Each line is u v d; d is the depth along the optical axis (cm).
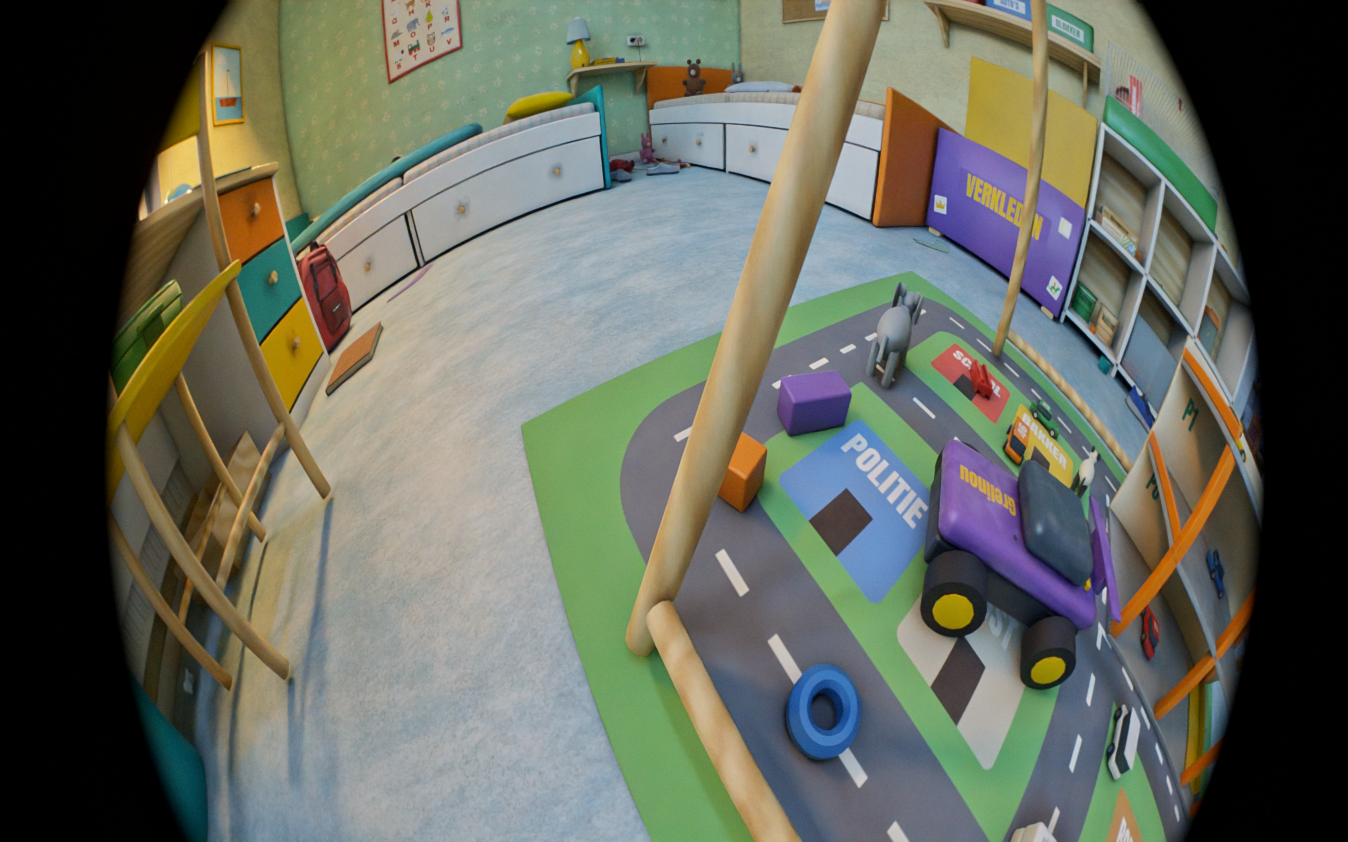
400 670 22.7
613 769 20.0
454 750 19.5
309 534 31.3
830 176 11.1
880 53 116.3
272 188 29.2
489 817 16.9
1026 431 32.0
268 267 34.1
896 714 19.9
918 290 65.5
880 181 91.0
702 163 175.6
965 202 90.8
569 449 38.0
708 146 164.7
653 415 40.6
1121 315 49.2
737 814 17.5
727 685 23.0
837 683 20.3
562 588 28.0
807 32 146.9
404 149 127.5
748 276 13.2
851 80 8.9
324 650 21.8
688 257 74.6
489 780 18.6
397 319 78.2
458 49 112.9
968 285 75.2
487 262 93.2
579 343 53.3
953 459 23.9
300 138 67.5
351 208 81.3
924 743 18.0
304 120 63.4
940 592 21.0
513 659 24.6
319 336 63.4
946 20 69.9
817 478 33.9
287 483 38.6
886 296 61.6
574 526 31.8
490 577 29.2
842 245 83.1
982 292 73.6
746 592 27.3
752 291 13.1
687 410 40.9
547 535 31.2
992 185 76.3
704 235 85.3
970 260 94.7
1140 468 17.3
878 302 59.4
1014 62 53.5
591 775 19.7
